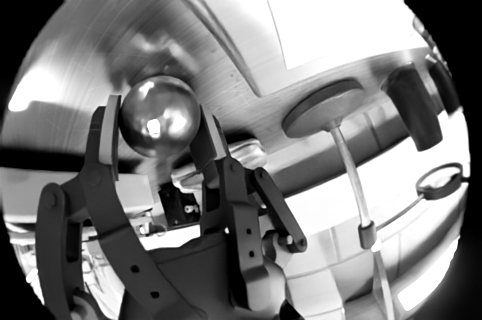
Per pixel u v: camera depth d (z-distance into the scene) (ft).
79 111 0.179
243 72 0.209
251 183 0.272
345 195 0.864
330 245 1.006
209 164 0.258
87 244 1.098
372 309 0.481
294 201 1.011
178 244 1.412
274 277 0.189
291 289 1.085
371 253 0.819
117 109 0.167
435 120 0.215
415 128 0.346
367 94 0.572
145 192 0.532
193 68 0.235
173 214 0.979
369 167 0.796
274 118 0.577
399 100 0.392
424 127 0.285
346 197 0.860
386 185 0.723
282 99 0.448
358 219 0.929
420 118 0.296
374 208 0.872
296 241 0.247
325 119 0.545
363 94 0.428
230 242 0.176
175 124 0.188
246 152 0.604
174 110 0.180
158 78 0.178
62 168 0.278
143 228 0.901
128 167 0.514
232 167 0.233
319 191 0.945
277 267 0.204
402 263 0.606
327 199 0.917
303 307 0.998
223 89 0.324
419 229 0.575
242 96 0.374
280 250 0.248
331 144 1.072
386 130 0.845
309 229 0.950
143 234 0.885
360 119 0.962
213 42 0.193
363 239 0.477
